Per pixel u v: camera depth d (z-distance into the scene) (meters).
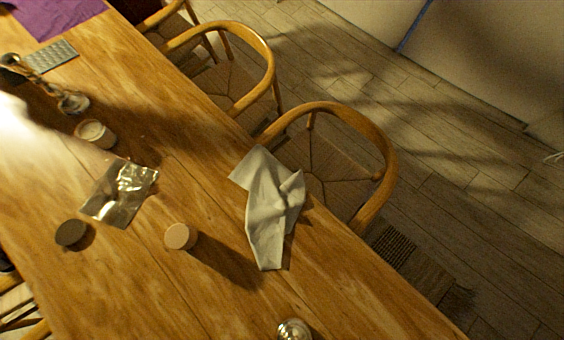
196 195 0.834
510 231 1.505
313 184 1.187
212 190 0.839
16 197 0.845
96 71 1.039
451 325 0.689
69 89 1.007
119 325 0.701
